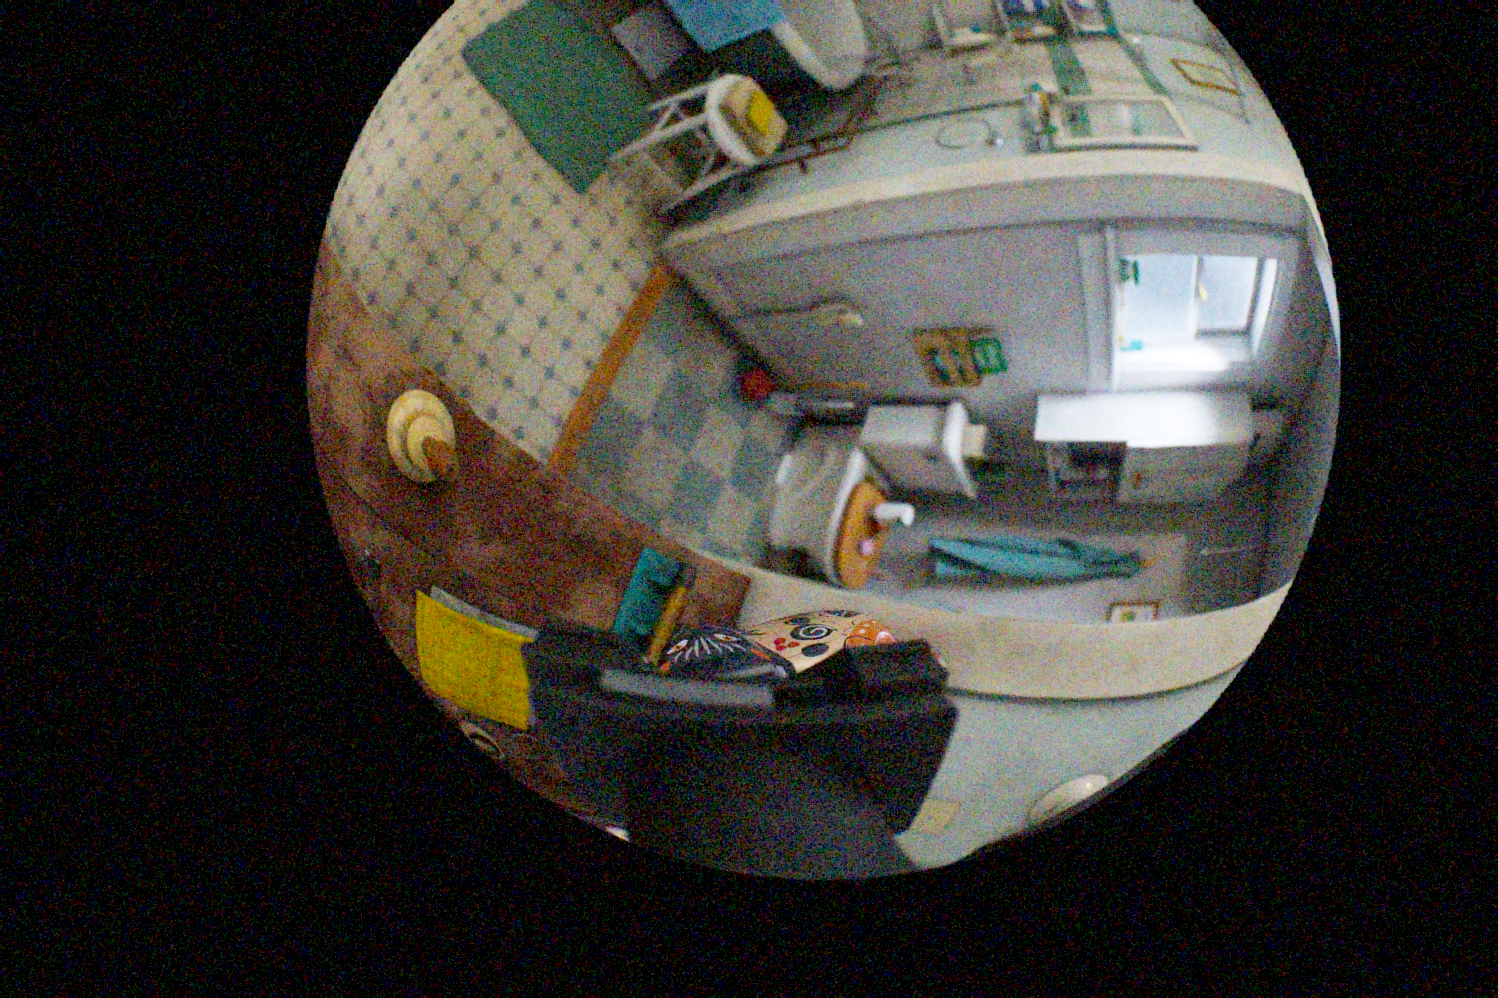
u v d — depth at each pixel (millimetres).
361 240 647
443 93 784
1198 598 1334
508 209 1087
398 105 619
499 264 1081
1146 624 395
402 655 185
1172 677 321
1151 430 1325
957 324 1475
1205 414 1231
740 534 1907
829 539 1792
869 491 1916
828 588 650
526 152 1110
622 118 1394
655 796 55
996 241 1154
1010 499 2129
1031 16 1439
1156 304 1207
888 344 1678
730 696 90
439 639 256
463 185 942
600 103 1307
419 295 861
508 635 332
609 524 486
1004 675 451
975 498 2219
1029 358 1493
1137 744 284
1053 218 996
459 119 873
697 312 1746
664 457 1598
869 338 1683
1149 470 1445
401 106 636
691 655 170
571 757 69
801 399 2102
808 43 1739
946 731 89
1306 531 661
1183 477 1397
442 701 207
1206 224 823
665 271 1609
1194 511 1591
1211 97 838
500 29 872
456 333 972
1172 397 1339
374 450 250
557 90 1152
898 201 1123
